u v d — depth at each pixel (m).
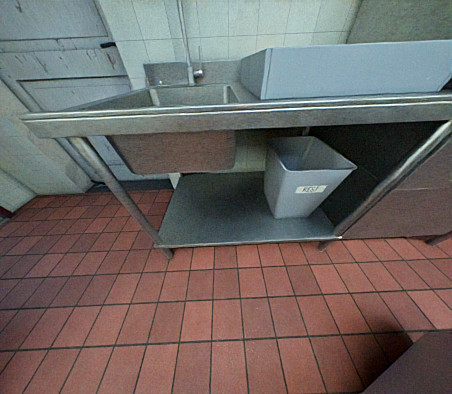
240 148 1.132
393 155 0.527
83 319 0.688
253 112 0.293
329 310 0.683
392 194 0.556
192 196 1.041
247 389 0.524
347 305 0.695
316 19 0.676
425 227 0.752
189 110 0.286
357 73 0.339
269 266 0.842
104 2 0.622
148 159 0.467
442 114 0.308
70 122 0.294
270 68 0.327
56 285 0.803
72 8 0.740
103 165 0.420
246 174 1.230
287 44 0.732
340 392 0.512
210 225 0.844
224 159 0.478
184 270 0.841
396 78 0.348
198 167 0.498
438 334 0.530
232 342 0.614
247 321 0.663
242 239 0.768
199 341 0.620
